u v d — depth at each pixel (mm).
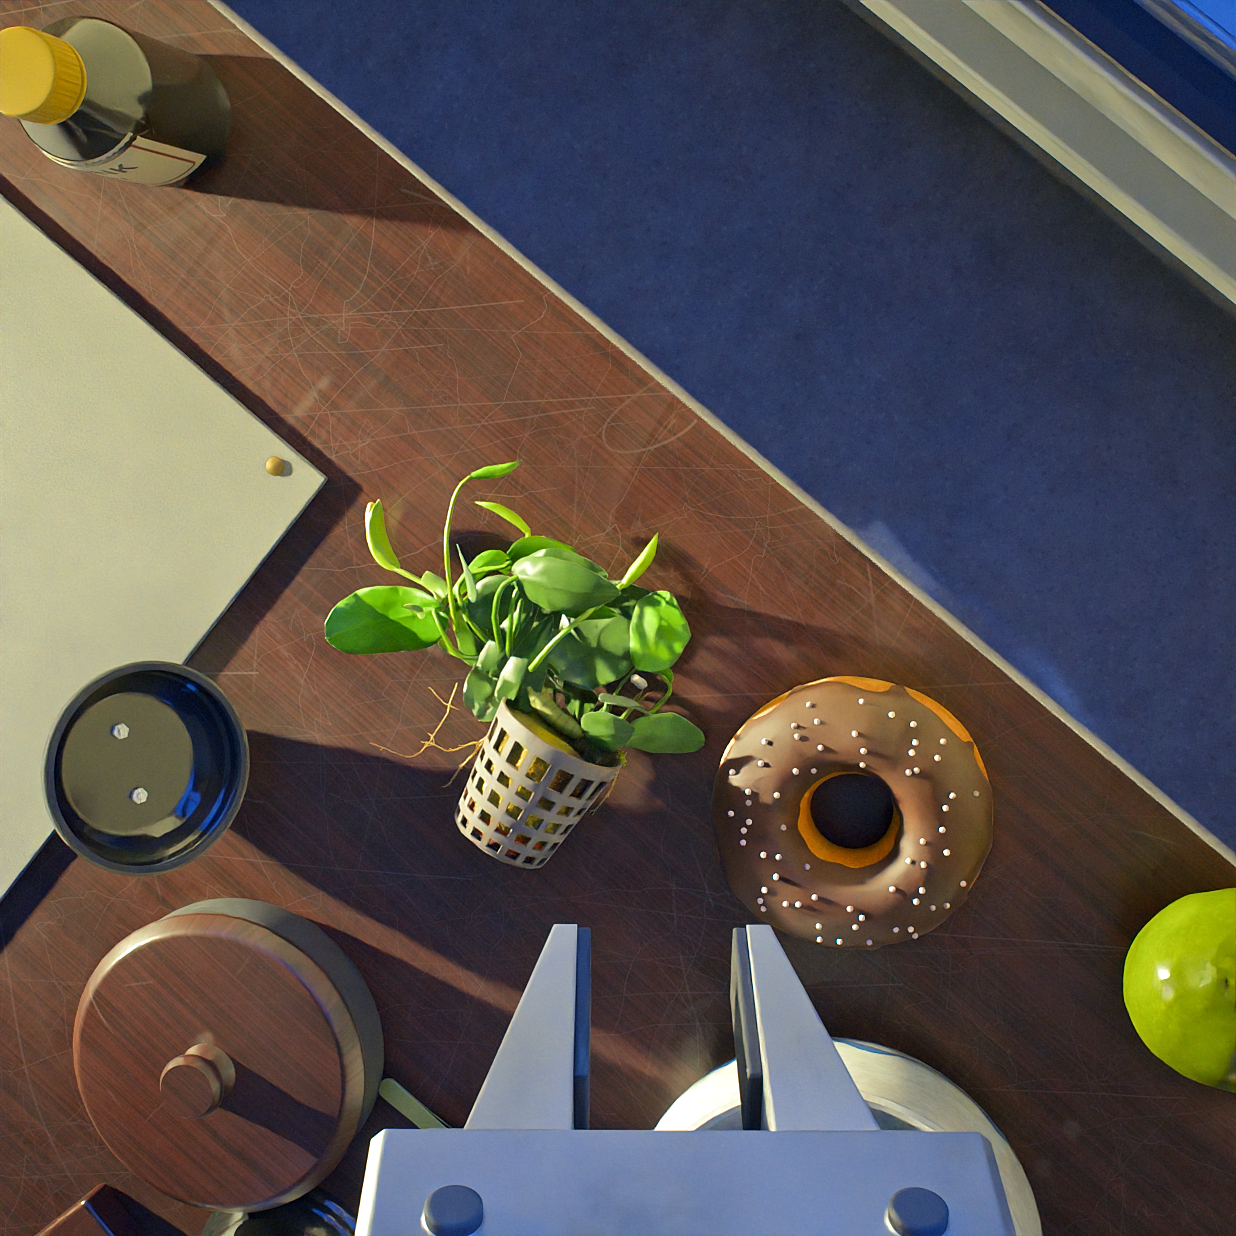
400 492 693
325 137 681
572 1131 188
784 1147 186
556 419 675
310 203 686
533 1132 188
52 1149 767
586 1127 233
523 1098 221
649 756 684
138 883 741
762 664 669
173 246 701
